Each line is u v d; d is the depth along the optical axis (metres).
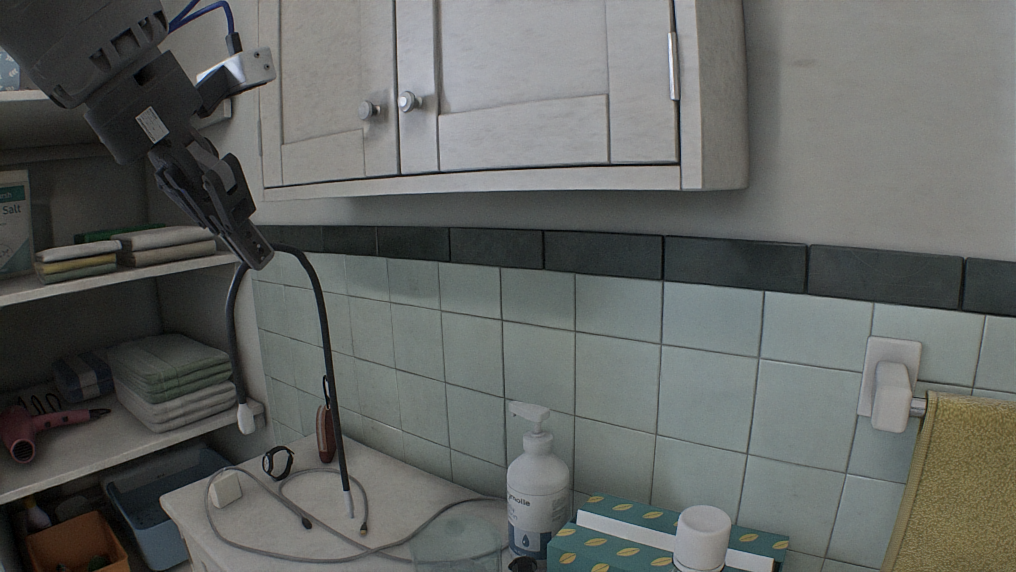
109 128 0.285
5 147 1.098
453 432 0.808
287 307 1.042
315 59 0.607
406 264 0.802
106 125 0.284
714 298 0.533
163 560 1.060
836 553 0.485
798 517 0.509
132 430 1.030
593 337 0.631
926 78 0.370
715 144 0.382
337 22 0.572
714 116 0.376
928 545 0.356
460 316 0.754
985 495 0.321
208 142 0.341
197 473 1.422
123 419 1.083
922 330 0.409
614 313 0.608
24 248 0.987
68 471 0.831
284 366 1.096
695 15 0.338
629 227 0.584
